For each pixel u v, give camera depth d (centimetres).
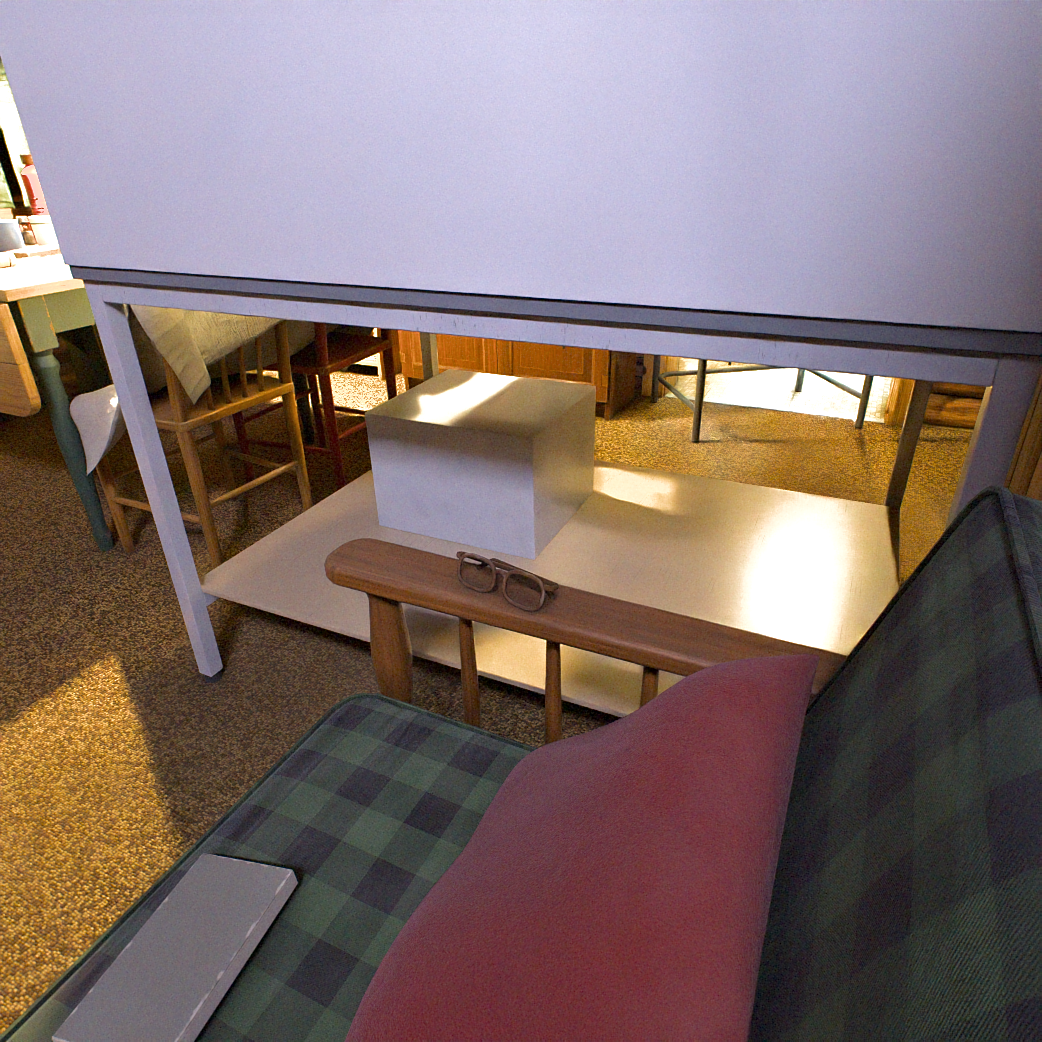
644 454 265.0
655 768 50.0
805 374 348.7
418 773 81.0
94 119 100.1
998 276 64.4
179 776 133.9
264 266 98.7
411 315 94.0
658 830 45.0
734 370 315.5
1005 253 63.4
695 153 70.3
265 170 91.9
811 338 74.7
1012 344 66.6
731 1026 35.7
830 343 74.1
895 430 281.2
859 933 32.7
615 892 42.5
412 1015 47.9
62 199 109.5
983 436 71.9
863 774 42.1
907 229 65.7
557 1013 40.0
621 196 75.0
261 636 171.5
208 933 61.9
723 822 45.1
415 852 72.0
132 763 137.0
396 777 80.5
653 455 264.0
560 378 296.8
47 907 111.3
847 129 64.3
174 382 167.6
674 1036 35.8
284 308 102.5
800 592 142.6
